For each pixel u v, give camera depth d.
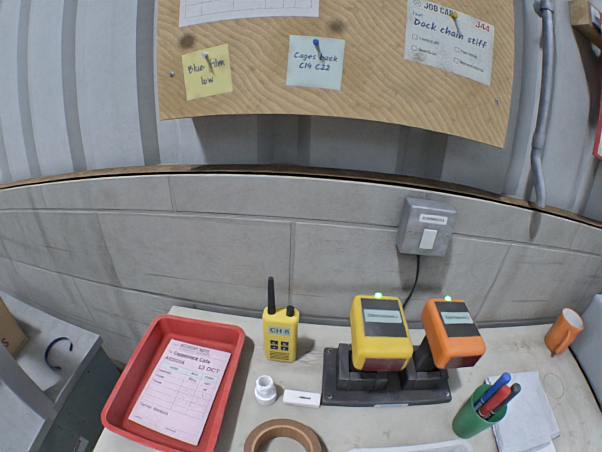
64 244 0.570
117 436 0.297
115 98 0.420
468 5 0.214
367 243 0.460
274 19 0.279
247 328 0.534
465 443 0.257
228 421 0.357
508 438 0.264
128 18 0.327
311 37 0.289
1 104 0.410
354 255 0.476
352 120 0.411
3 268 0.735
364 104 0.331
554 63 0.252
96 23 0.325
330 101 0.336
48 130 0.460
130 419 0.324
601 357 0.267
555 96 0.289
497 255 0.433
